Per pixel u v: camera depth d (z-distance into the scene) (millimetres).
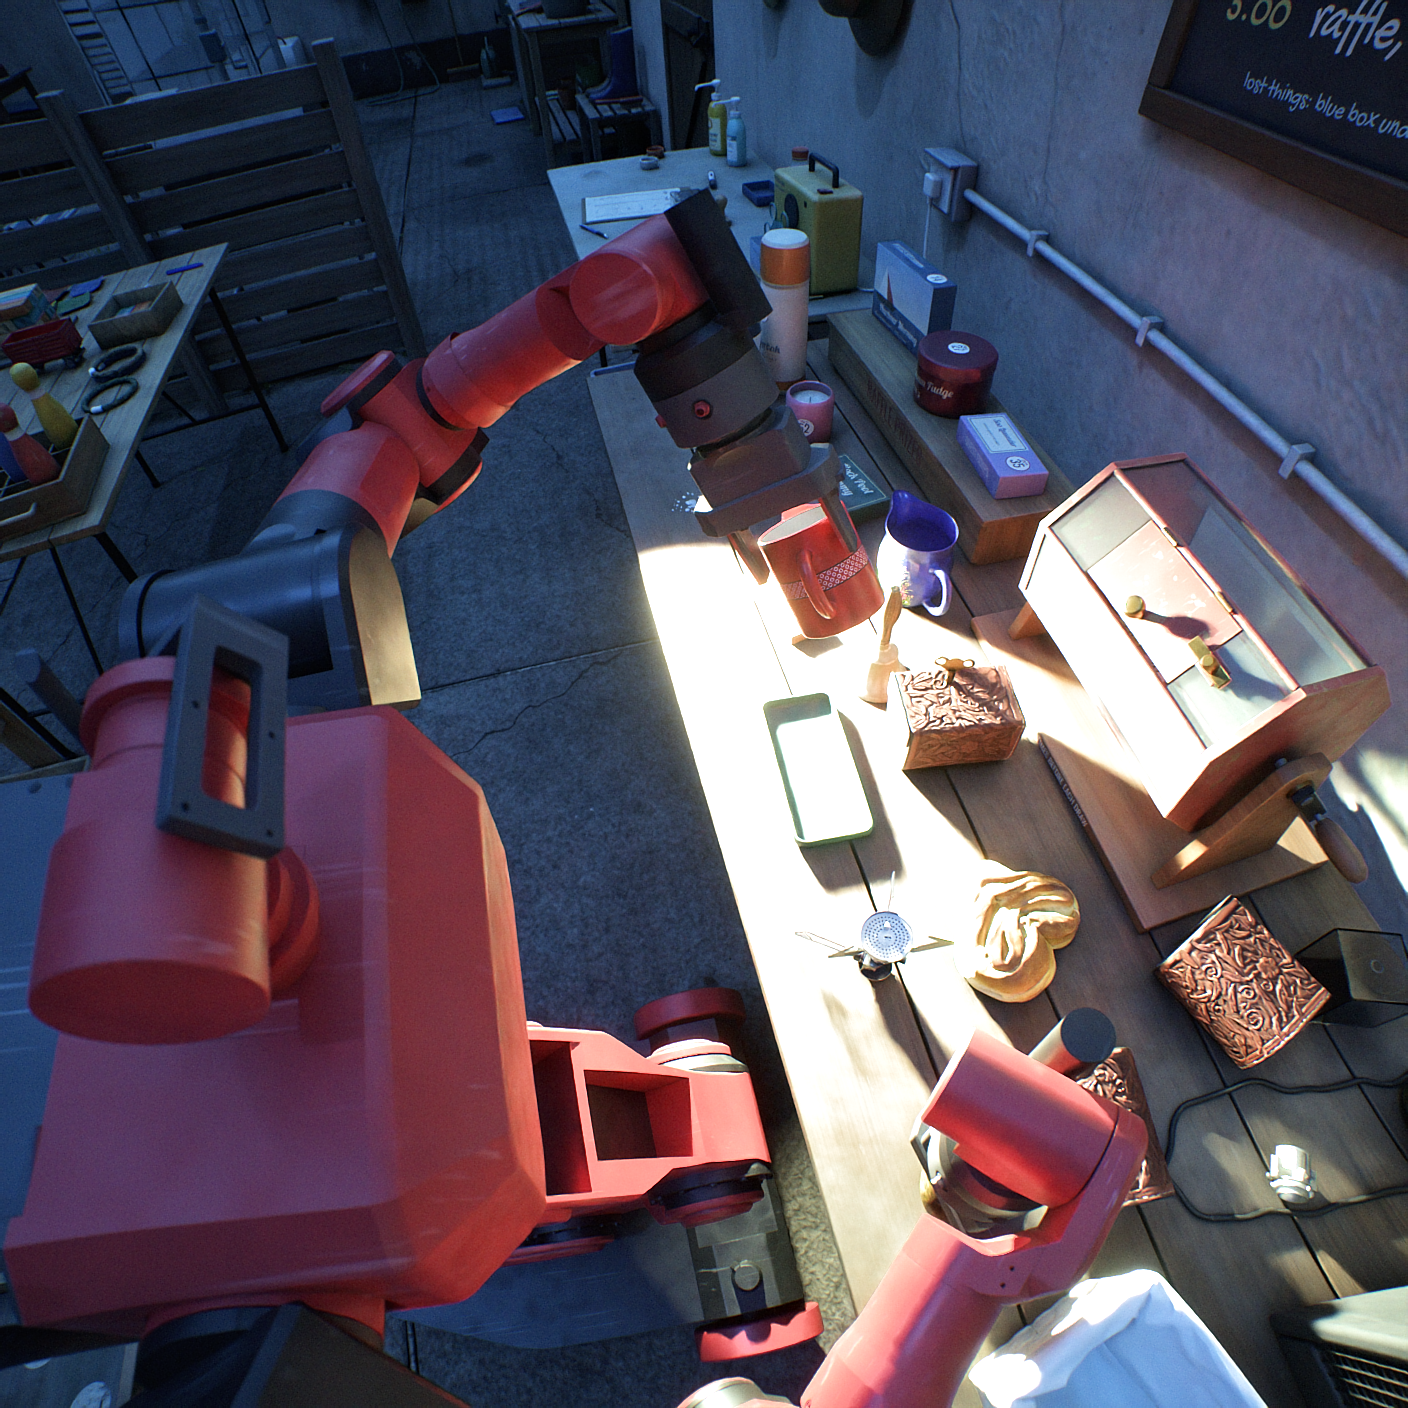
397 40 6115
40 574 2479
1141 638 713
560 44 4653
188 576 423
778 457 582
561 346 567
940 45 1269
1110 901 816
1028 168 1153
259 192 2425
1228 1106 677
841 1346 386
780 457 581
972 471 1098
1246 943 684
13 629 2320
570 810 1792
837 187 1486
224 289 2648
